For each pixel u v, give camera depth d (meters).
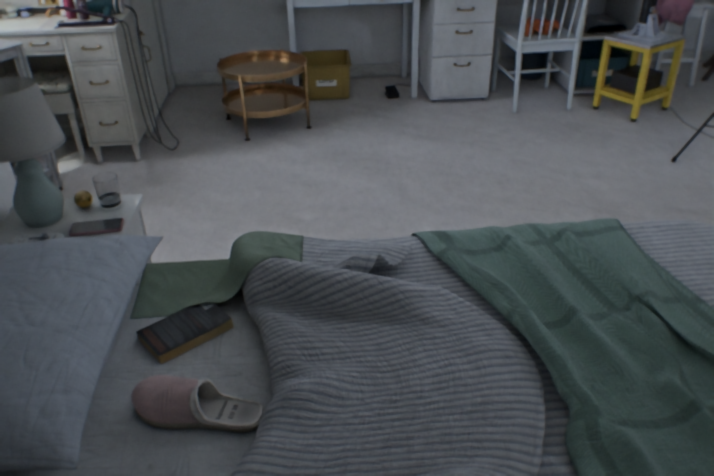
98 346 1.248
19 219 1.988
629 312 1.379
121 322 1.476
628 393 1.190
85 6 3.410
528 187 3.309
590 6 4.767
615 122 4.039
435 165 3.562
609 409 1.159
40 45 3.284
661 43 3.839
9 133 1.737
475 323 1.337
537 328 1.273
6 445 1.042
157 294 1.564
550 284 1.428
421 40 4.595
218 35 4.711
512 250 1.588
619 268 1.538
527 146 3.754
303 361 1.242
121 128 3.580
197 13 4.621
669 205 3.113
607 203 3.144
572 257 1.578
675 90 4.522
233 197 3.292
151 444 1.170
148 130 3.761
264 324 1.351
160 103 4.422
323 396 1.148
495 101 4.417
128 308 1.521
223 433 1.188
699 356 1.269
